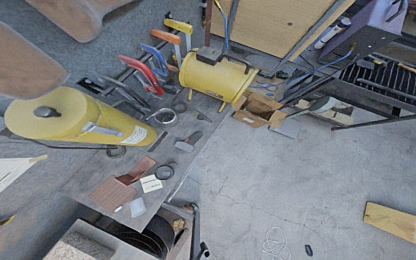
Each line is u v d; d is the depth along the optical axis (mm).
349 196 1499
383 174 1600
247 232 1337
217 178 1485
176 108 768
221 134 1651
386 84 1050
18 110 231
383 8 694
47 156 458
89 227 568
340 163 1615
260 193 1459
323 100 1031
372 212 1393
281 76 1721
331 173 1571
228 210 1390
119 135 321
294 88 1935
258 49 944
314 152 1642
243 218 1374
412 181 1592
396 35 638
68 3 182
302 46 805
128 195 611
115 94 542
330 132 1740
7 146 347
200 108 776
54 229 775
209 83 568
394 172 1616
